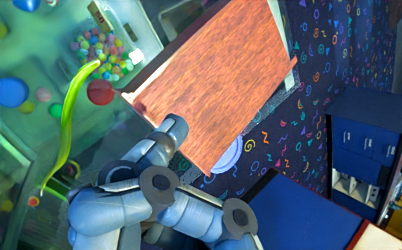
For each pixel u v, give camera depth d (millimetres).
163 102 159
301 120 2084
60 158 162
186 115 174
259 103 224
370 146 2006
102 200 56
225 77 187
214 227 70
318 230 1381
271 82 226
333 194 3096
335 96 2391
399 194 4844
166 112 163
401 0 3127
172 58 153
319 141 2489
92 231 53
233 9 171
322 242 1306
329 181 3110
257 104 222
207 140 196
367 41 2553
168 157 97
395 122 1753
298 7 1569
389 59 3402
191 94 171
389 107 1920
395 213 5121
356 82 2674
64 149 162
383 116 1875
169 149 101
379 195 2595
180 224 68
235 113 207
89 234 53
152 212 68
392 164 1884
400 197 5047
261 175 1970
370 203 2580
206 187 1594
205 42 165
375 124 1852
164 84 155
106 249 54
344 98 2337
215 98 187
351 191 2812
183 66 160
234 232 69
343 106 2244
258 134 1750
